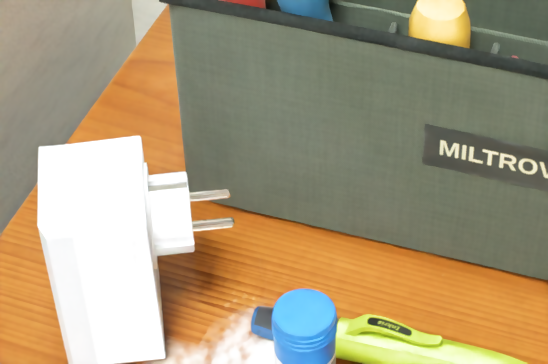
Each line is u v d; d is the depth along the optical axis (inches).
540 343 25.02
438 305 25.81
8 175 31.30
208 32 24.81
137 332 24.26
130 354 24.66
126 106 30.42
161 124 29.93
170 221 23.22
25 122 31.51
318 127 25.45
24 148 31.76
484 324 25.42
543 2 25.44
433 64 23.46
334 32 23.73
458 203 25.48
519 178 24.49
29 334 25.62
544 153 23.88
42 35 31.30
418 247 26.67
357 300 25.99
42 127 32.41
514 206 25.02
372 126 24.95
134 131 29.79
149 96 30.65
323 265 26.68
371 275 26.44
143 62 31.56
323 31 23.81
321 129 25.46
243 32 24.52
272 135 26.02
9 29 29.72
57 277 23.05
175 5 24.71
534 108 23.30
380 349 24.25
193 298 26.17
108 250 22.74
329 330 20.77
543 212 24.86
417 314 25.67
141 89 30.84
